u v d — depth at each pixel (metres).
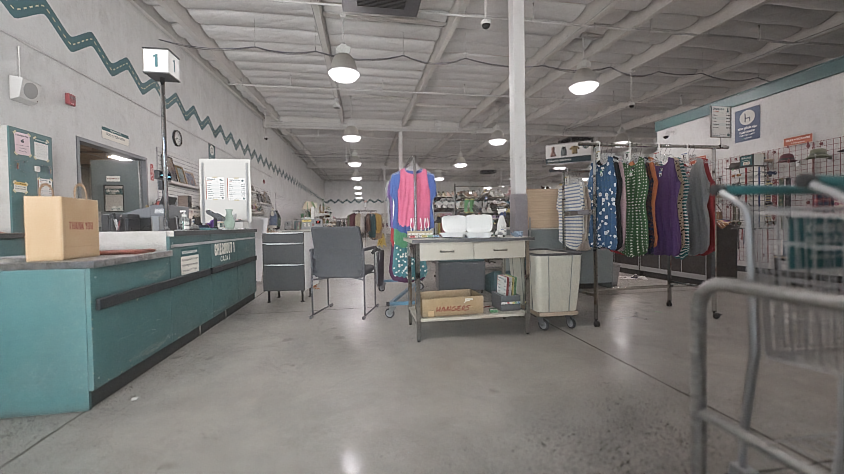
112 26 5.631
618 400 1.865
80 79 4.963
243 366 2.410
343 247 3.610
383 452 1.470
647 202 3.179
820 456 1.399
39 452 1.509
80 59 4.970
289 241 4.400
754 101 6.182
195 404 1.899
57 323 1.821
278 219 14.754
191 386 2.117
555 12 6.796
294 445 1.527
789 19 7.028
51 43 4.506
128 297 2.109
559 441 1.523
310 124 14.482
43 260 1.872
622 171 3.072
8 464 1.434
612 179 3.019
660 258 5.669
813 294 0.854
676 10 6.698
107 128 5.467
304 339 2.968
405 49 8.172
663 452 1.439
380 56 8.615
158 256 2.430
